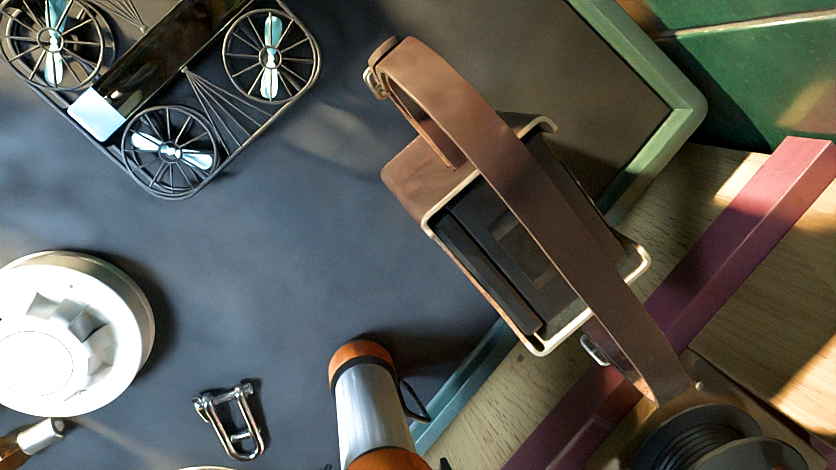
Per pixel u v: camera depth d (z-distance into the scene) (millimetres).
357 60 341
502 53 356
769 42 305
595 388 380
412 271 387
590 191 395
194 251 355
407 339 402
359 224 371
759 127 396
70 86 298
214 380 383
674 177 461
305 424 406
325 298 381
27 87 312
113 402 374
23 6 294
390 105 352
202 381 381
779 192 352
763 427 379
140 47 300
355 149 356
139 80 304
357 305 387
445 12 343
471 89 173
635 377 273
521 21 353
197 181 344
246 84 333
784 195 348
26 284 314
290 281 373
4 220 330
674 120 386
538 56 361
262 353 384
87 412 372
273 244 364
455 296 399
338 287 380
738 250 353
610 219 388
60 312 309
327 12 330
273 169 350
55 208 333
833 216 335
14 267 317
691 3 324
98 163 330
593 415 369
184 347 372
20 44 306
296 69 336
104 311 326
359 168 360
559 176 233
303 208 361
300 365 392
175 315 365
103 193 335
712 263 362
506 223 233
